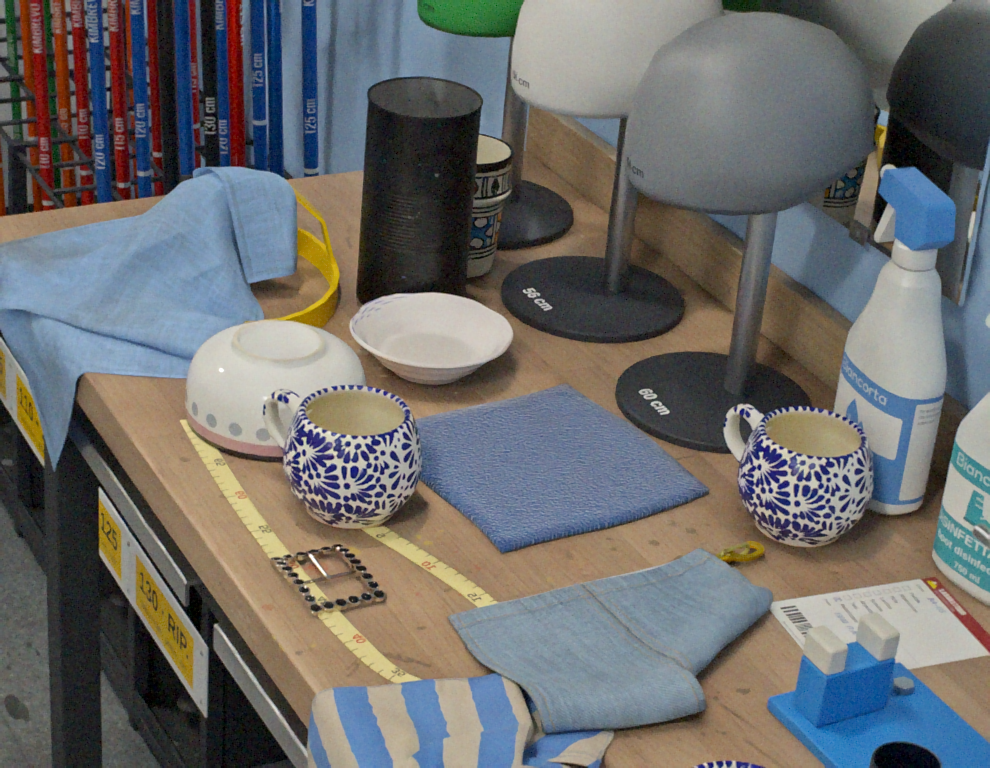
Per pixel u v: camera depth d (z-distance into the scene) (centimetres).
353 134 286.1
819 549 173.7
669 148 175.0
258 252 202.1
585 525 173.0
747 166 174.0
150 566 273.1
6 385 322.5
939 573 171.9
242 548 166.9
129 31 329.8
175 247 198.9
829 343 197.0
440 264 199.5
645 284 211.3
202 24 252.4
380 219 198.0
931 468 186.6
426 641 158.3
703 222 213.0
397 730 147.7
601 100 191.8
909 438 175.1
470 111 200.2
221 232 199.2
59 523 223.4
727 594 163.3
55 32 306.8
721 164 173.9
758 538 174.4
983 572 167.2
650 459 183.0
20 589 319.1
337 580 164.2
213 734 265.3
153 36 295.4
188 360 192.2
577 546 171.2
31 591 318.9
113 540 285.4
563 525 172.8
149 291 197.9
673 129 174.4
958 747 150.2
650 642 159.1
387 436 166.7
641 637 159.8
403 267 199.0
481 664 156.3
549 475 179.5
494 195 207.5
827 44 176.8
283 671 156.7
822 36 177.5
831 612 165.7
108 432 185.3
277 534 169.1
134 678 288.3
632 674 153.5
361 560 166.9
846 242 196.2
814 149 175.0
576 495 176.9
